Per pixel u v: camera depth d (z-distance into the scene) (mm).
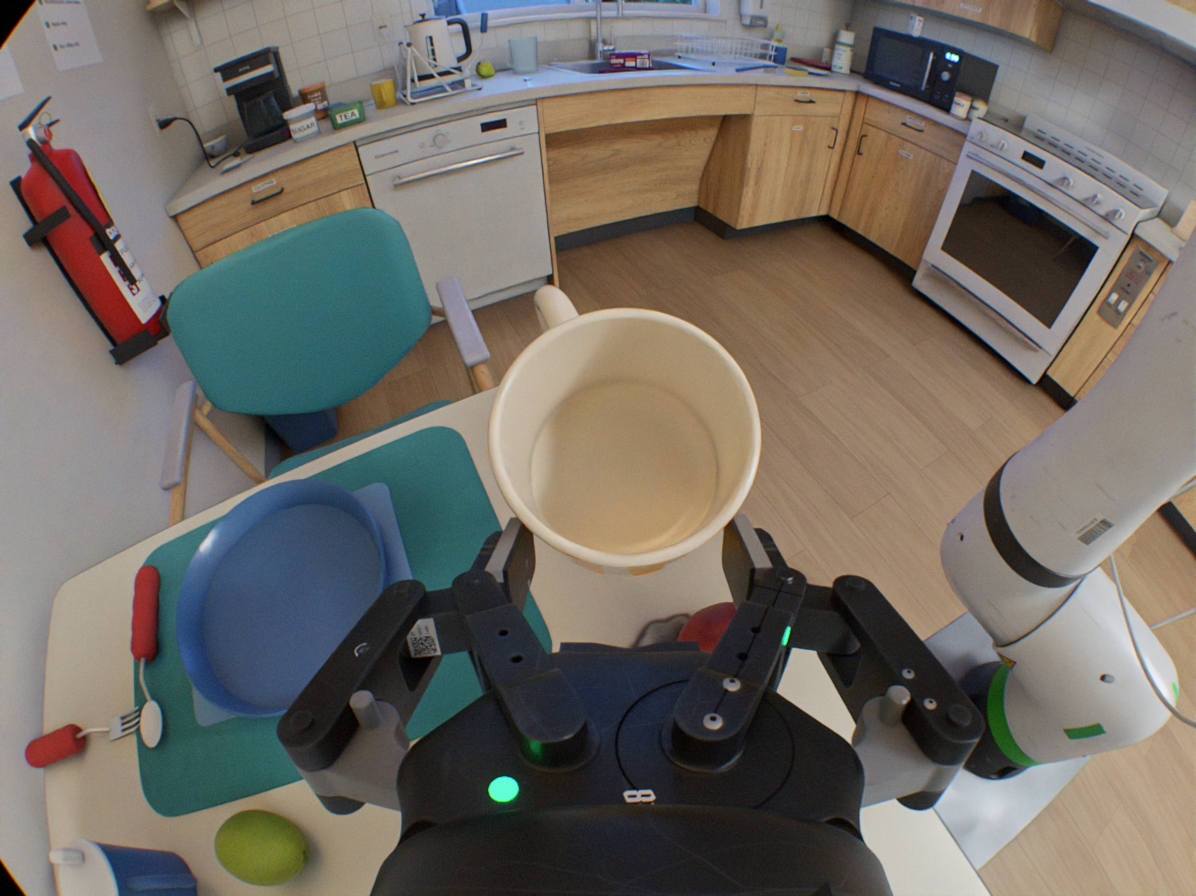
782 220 2217
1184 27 475
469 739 74
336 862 239
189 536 401
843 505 1298
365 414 1534
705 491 215
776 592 114
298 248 629
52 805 195
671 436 224
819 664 340
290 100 1137
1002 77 1452
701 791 64
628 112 1474
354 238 653
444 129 1239
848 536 1236
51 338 448
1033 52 1241
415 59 1163
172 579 369
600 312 154
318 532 402
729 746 67
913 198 1807
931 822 252
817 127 1851
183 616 319
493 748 73
